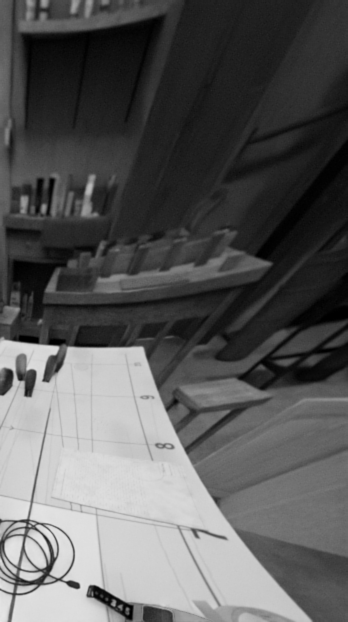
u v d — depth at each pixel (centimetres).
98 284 142.8
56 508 29.2
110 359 69.2
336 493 99.3
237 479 127.4
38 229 258.1
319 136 258.9
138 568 24.0
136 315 137.9
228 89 222.8
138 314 137.5
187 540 26.8
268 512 112.9
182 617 15.8
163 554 25.4
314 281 234.9
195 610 21.5
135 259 146.3
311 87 248.1
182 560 25.0
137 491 32.1
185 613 16.0
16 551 24.3
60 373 63.3
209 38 215.3
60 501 30.6
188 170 239.4
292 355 229.4
